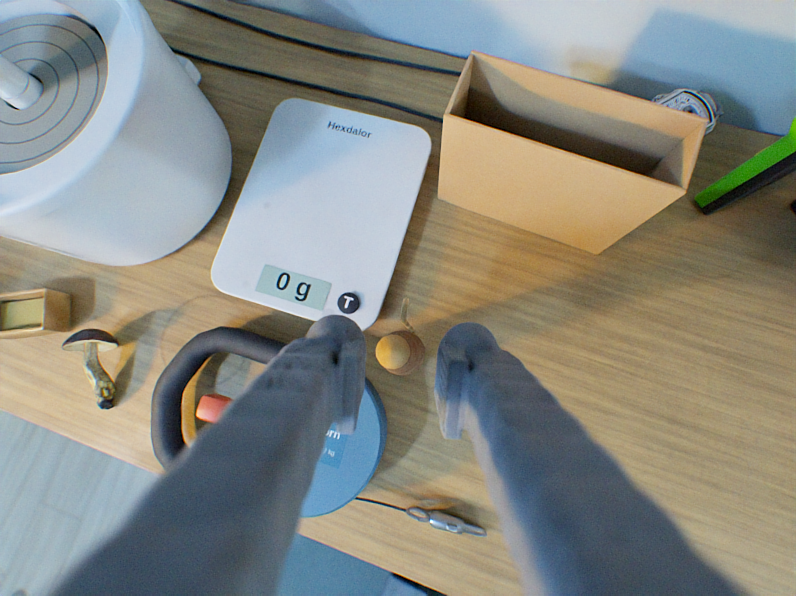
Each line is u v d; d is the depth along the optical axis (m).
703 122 0.215
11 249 0.349
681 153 0.226
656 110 0.220
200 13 0.384
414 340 0.268
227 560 0.060
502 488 0.111
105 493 1.107
